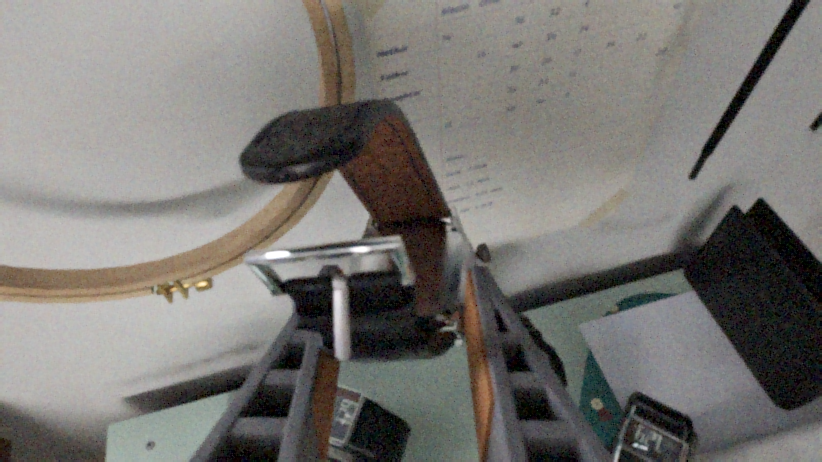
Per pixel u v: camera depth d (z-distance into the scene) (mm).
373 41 197
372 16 188
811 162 363
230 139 217
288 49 191
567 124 263
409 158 115
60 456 429
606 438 333
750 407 338
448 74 218
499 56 218
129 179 220
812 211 431
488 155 266
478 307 114
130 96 190
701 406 340
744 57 259
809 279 307
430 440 338
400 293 80
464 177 275
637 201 344
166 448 344
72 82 180
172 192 232
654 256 420
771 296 314
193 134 210
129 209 233
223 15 175
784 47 261
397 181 128
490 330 106
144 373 355
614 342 369
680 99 272
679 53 244
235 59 189
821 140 343
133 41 174
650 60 242
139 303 291
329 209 269
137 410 398
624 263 416
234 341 352
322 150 63
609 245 384
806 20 250
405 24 194
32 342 294
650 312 380
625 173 312
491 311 111
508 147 265
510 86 233
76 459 442
